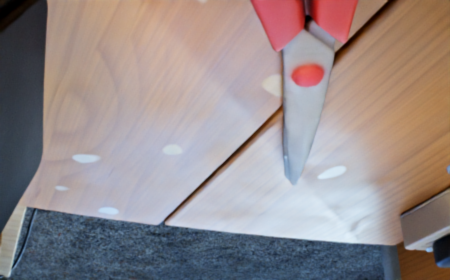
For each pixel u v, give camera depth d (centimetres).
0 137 5.9
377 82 18.5
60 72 17.1
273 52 16.8
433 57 17.2
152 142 21.8
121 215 29.3
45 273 356.6
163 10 14.8
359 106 20.0
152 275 363.4
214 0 14.5
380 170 25.5
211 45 16.3
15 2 5.8
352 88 18.8
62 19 14.8
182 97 18.9
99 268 343.0
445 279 33.0
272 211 29.7
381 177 26.3
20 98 6.3
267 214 30.1
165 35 15.8
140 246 299.0
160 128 20.8
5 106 5.9
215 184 25.9
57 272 354.6
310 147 21.2
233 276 376.6
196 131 21.2
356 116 20.6
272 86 18.5
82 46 16.0
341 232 34.2
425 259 35.3
